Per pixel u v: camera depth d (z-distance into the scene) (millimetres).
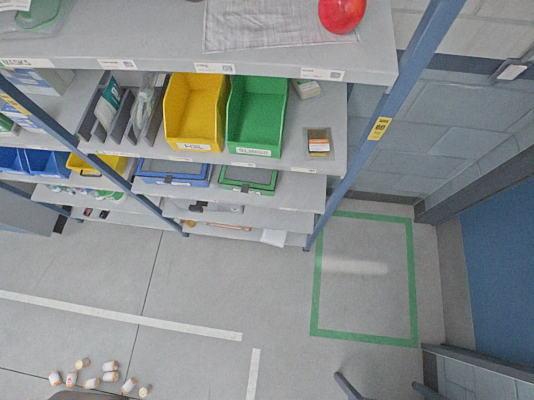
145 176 1026
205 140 703
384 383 1490
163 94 797
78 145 791
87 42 461
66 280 1788
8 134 802
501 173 1104
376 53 419
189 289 1737
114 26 474
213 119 797
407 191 1690
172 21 470
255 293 1712
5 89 561
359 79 422
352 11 379
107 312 1700
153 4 493
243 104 814
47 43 467
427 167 1384
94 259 1836
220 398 1499
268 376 1532
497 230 1256
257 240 1701
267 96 822
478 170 1240
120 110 765
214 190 1089
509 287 1147
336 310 1652
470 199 1380
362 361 1539
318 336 1601
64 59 455
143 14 483
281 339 1604
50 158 1183
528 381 855
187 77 797
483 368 1062
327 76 426
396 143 1232
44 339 1649
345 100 810
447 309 1569
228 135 709
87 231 1916
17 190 1414
